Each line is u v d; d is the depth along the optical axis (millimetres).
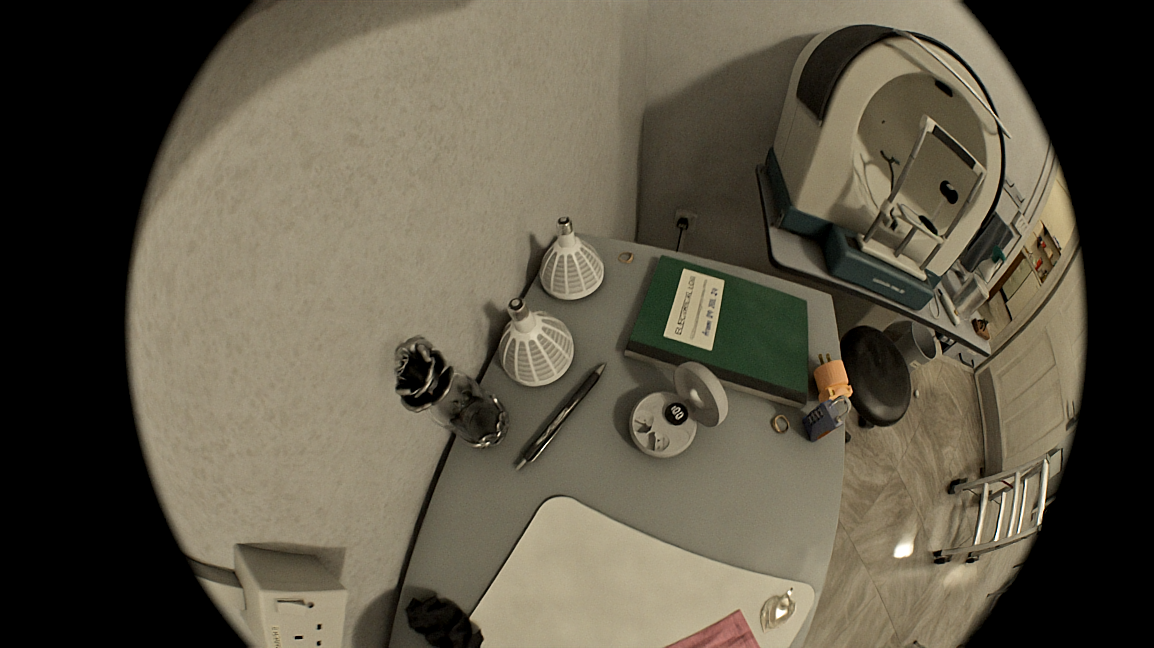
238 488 52
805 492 231
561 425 285
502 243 322
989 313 1339
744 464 256
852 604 560
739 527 222
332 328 137
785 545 204
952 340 473
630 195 966
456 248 248
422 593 178
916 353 944
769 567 194
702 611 176
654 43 634
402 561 205
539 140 325
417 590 179
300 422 113
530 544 218
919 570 506
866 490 860
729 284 360
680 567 204
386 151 140
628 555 213
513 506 240
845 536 768
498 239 312
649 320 333
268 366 90
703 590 188
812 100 389
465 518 231
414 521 233
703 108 780
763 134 778
